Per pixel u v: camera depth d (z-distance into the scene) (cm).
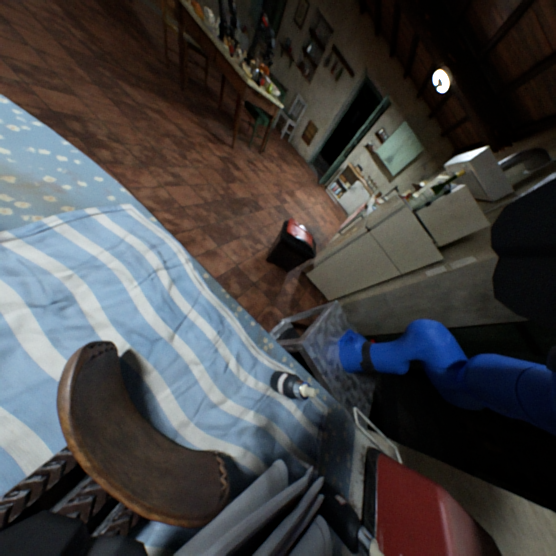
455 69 147.4
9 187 15.1
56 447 10.9
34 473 8.0
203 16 150.2
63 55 110.8
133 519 9.2
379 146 331.7
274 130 377.8
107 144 102.5
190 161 145.6
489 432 253.6
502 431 257.7
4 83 80.8
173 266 21.7
